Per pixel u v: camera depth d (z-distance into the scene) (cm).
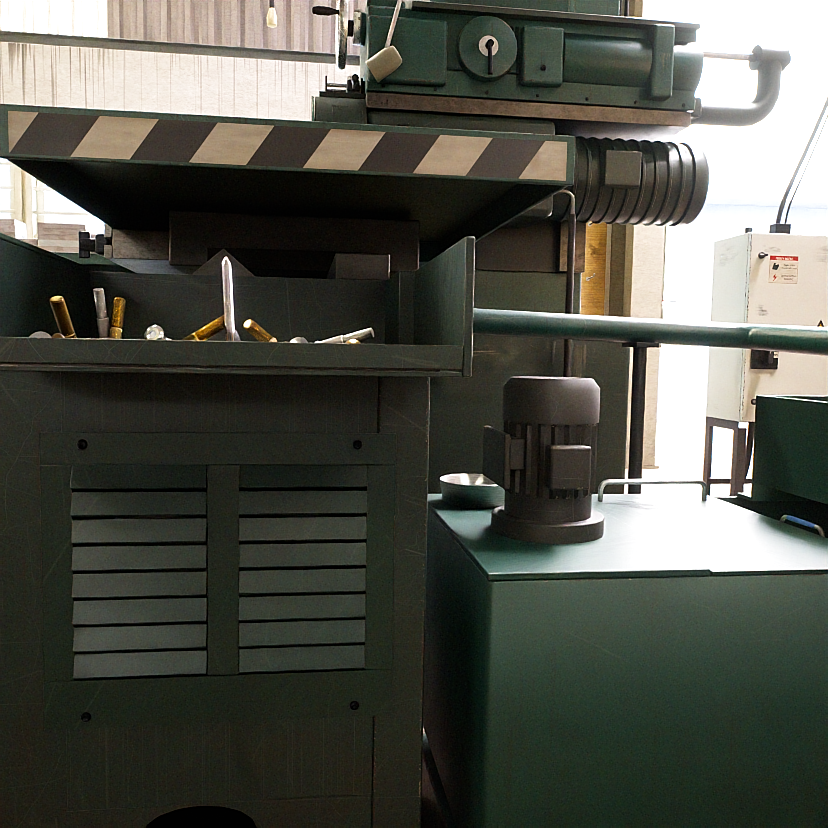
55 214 477.8
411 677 85.0
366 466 82.1
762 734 86.2
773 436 122.3
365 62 232.0
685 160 258.6
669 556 88.6
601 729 83.6
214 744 82.7
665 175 256.8
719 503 122.8
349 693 83.9
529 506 95.7
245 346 60.3
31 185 474.0
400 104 242.3
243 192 117.5
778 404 121.1
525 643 81.7
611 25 248.2
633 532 100.3
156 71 477.7
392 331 95.3
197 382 79.6
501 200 115.8
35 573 78.9
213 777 83.0
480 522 104.5
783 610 85.4
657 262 492.3
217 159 81.5
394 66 231.6
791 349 123.9
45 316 81.0
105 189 117.1
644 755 84.5
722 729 85.5
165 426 79.5
